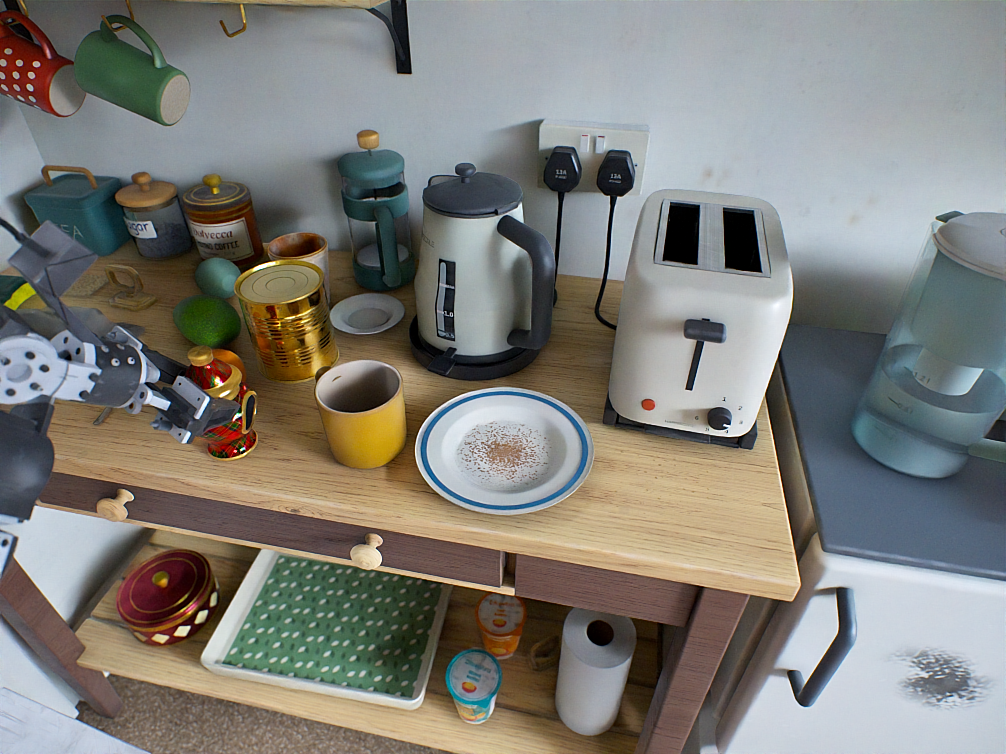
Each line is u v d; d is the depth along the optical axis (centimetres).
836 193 84.1
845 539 59.9
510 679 112.9
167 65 77.5
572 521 60.8
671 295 58.3
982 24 70.0
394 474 65.5
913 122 77.2
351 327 84.8
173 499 72.3
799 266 91.2
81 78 76.1
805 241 88.8
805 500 66.2
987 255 52.4
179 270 99.3
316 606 123.5
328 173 97.5
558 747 104.1
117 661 115.2
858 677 70.5
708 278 59.4
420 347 80.0
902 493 64.4
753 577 56.1
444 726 106.6
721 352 59.8
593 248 96.1
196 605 116.2
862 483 65.5
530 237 65.7
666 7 75.1
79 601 127.4
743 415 64.1
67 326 48.9
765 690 76.0
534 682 112.5
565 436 68.1
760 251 63.6
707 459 67.4
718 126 82.0
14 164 102.0
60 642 111.0
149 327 86.7
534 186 92.0
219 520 73.1
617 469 66.2
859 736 78.0
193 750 123.5
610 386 69.6
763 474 65.7
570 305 91.7
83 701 130.7
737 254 75.3
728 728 84.8
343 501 62.6
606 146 82.9
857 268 89.7
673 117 82.4
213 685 111.8
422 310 76.5
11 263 45.4
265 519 71.0
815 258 90.0
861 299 92.4
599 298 90.4
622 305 63.3
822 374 79.9
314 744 124.4
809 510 64.8
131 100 76.8
